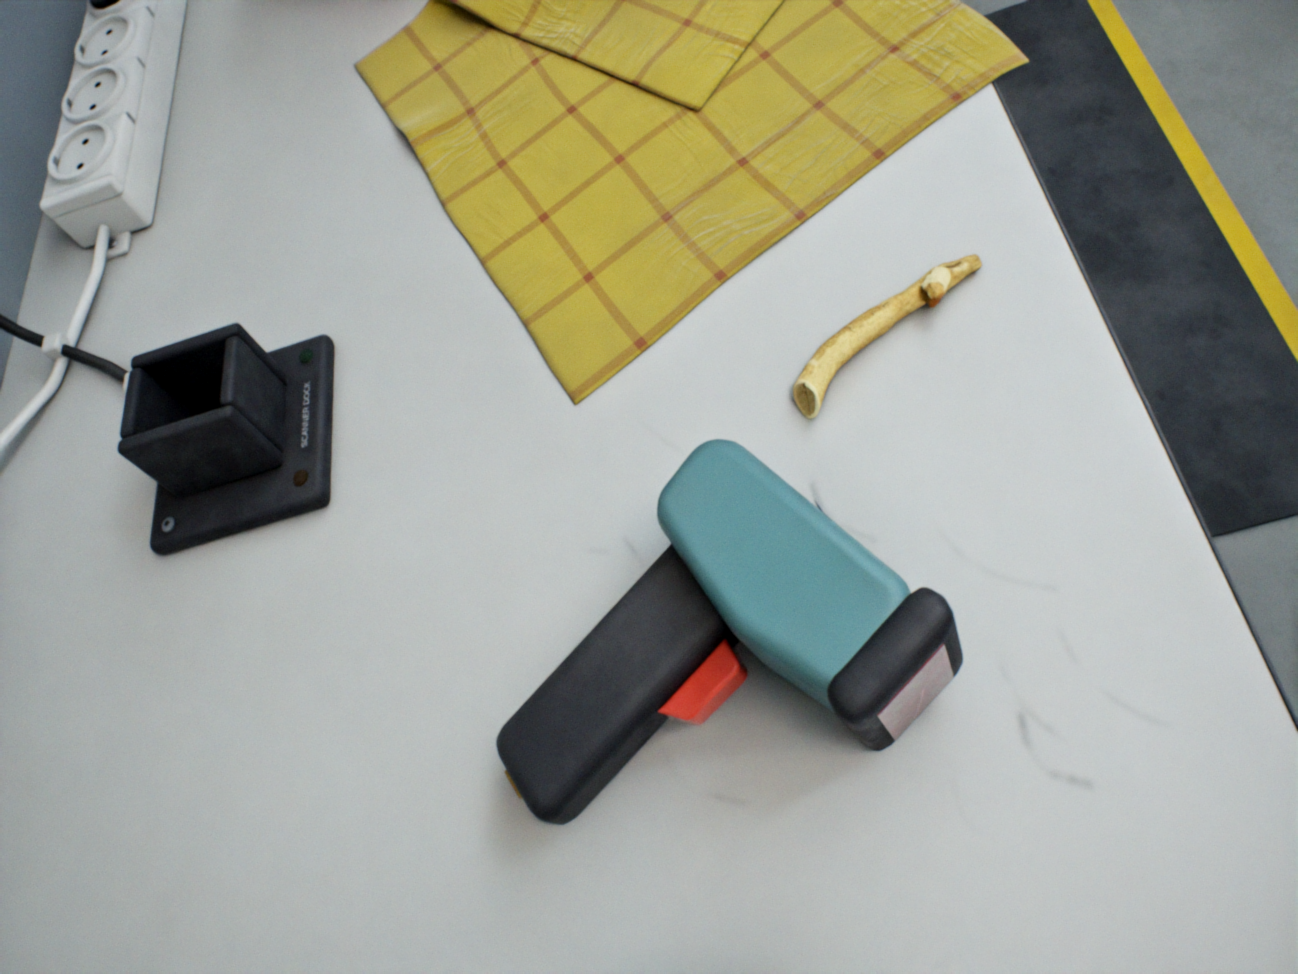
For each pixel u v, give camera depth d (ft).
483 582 1.432
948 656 1.059
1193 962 1.007
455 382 1.621
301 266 1.850
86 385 1.851
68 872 1.388
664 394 1.502
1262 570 3.932
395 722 1.365
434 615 1.428
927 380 1.396
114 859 1.379
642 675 1.156
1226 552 3.999
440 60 2.026
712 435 1.446
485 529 1.473
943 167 1.564
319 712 1.403
